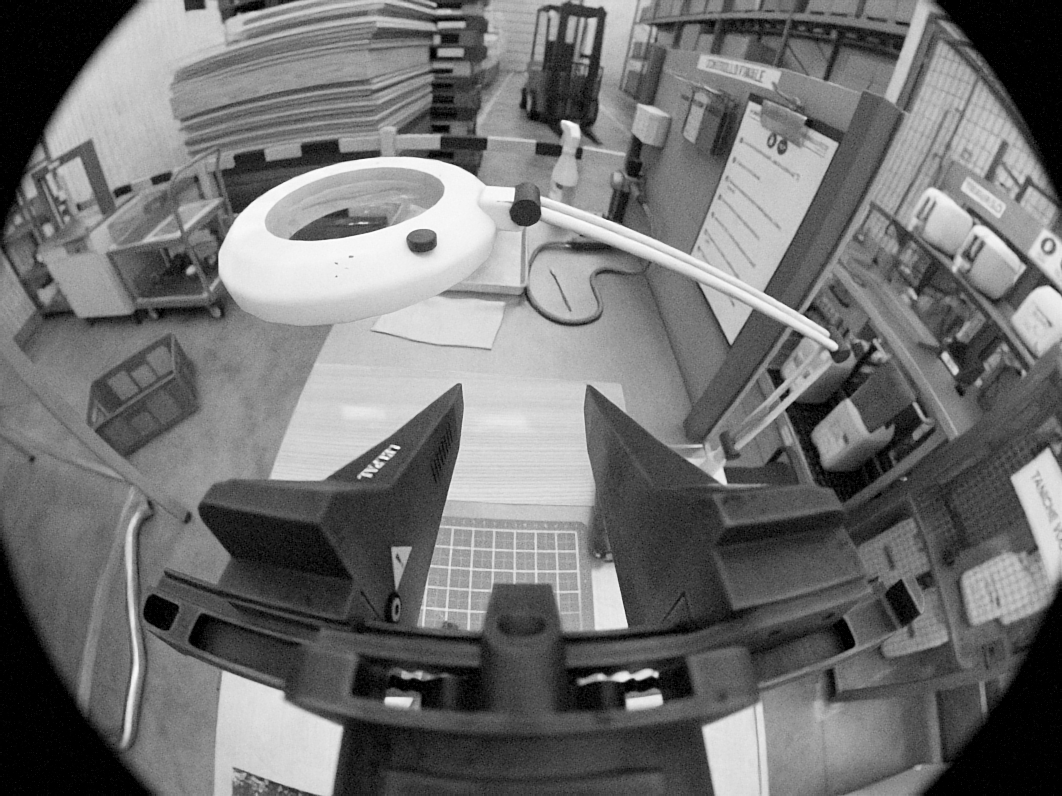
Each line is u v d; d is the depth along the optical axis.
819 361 1.562
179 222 1.264
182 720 0.617
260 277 0.158
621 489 0.092
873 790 0.547
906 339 0.996
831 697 0.898
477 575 0.407
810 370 1.622
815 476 1.596
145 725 0.535
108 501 1.008
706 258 0.549
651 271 0.826
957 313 1.185
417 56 2.014
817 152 0.286
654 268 0.808
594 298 0.773
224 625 0.052
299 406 0.518
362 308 0.176
